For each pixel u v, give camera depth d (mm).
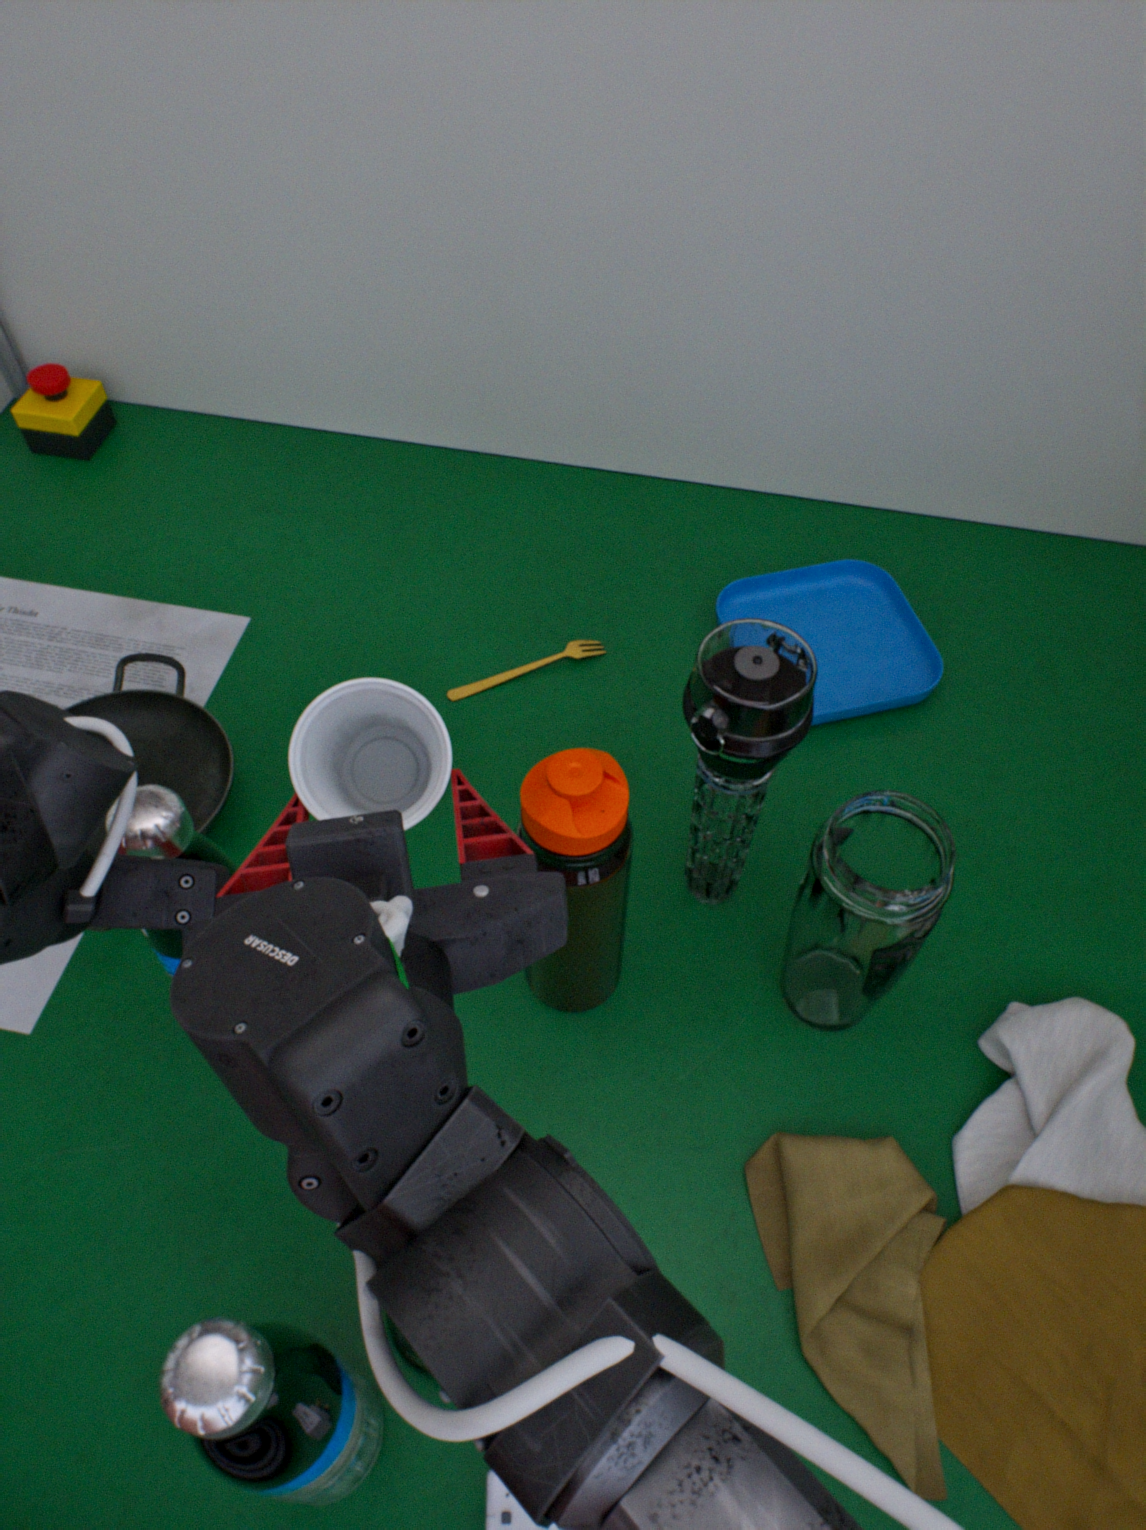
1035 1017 768
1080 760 937
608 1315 247
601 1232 268
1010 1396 647
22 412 1124
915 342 976
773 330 995
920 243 907
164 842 579
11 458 1162
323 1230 706
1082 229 873
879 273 934
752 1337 671
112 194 1022
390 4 845
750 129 864
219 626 1020
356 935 291
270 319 1096
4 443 1177
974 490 1087
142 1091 758
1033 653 1010
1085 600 1052
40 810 407
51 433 1139
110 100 950
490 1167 288
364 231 999
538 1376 242
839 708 936
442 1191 285
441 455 1172
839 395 1034
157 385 1193
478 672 990
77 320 1145
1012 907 851
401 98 899
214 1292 683
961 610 1042
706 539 1098
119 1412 644
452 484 1144
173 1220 708
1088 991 810
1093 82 792
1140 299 907
